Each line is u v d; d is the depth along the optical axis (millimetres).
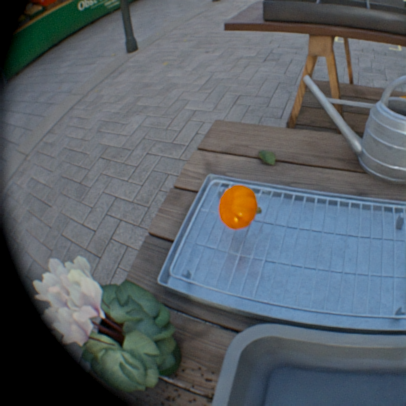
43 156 1304
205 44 2621
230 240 477
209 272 425
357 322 370
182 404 239
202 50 2496
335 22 654
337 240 488
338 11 634
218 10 3768
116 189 1182
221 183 525
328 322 371
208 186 518
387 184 598
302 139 702
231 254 456
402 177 581
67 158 1313
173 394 249
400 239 447
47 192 1090
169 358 220
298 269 442
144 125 1587
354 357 216
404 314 356
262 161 638
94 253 901
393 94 1394
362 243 484
